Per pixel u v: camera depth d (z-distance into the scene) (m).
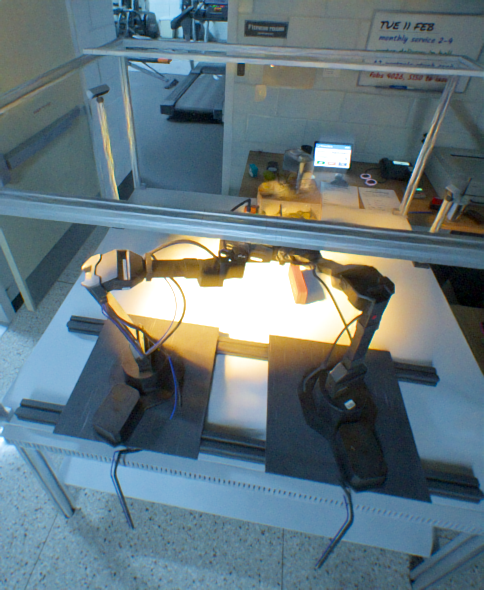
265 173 2.189
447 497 0.846
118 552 1.362
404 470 0.856
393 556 1.368
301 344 1.131
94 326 1.178
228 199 1.886
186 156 4.084
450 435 0.964
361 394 0.923
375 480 0.808
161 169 3.822
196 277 0.846
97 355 1.086
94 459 0.936
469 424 0.988
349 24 2.029
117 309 0.863
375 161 2.443
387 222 1.748
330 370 0.976
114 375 1.026
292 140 2.473
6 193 0.531
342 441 0.857
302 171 1.945
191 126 4.812
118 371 1.036
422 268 1.489
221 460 0.905
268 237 0.483
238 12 2.104
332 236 0.463
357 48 2.088
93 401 0.974
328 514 1.286
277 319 1.263
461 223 1.895
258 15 2.095
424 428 0.977
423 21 1.941
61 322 1.235
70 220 0.516
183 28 5.564
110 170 1.517
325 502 0.873
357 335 0.803
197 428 0.923
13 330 2.154
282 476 0.882
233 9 2.087
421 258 0.461
